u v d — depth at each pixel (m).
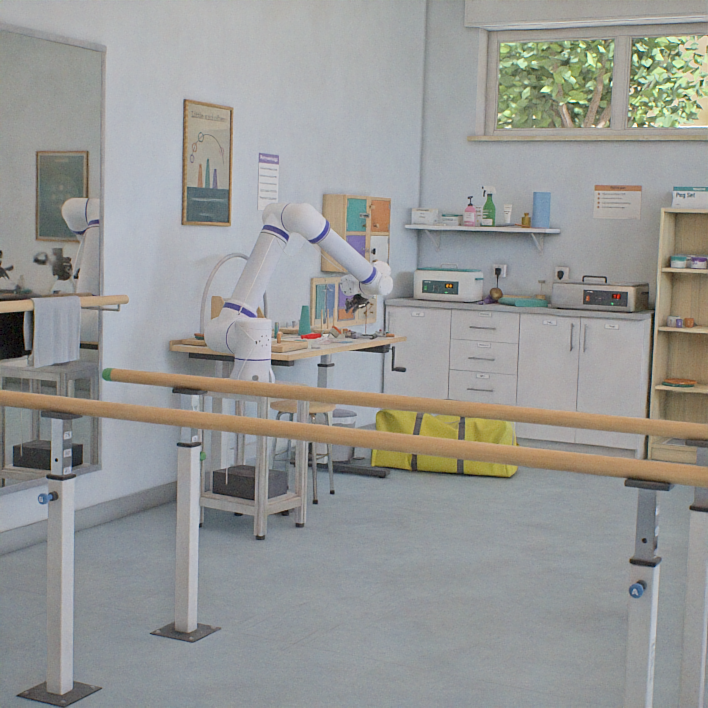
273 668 3.871
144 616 4.339
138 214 5.736
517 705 3.630
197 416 3.319
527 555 5.306
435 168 8.480
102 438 5.616
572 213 8.086
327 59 7.238
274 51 6.705
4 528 5.084
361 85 7.647
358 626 4.301
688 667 3.429
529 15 8.064
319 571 4.966
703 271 7.414
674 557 5.346
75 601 4.484
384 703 3.615
